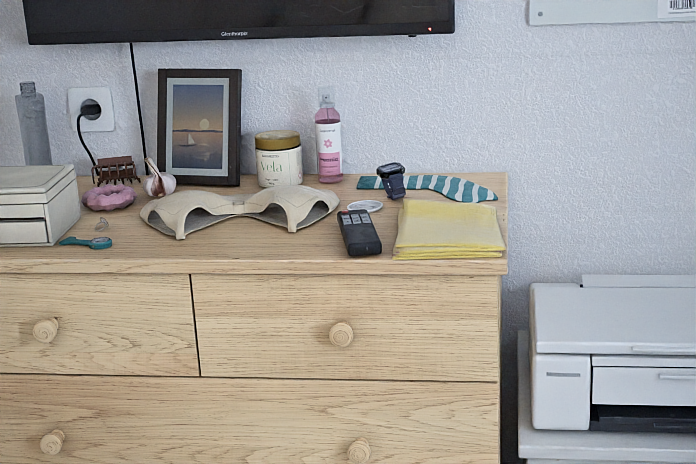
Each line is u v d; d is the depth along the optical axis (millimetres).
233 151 1855
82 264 1549
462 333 1517
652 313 1644
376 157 1926
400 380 1560
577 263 1940
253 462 1632
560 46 1820
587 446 1572
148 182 1809
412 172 1926
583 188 1894
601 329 1597
